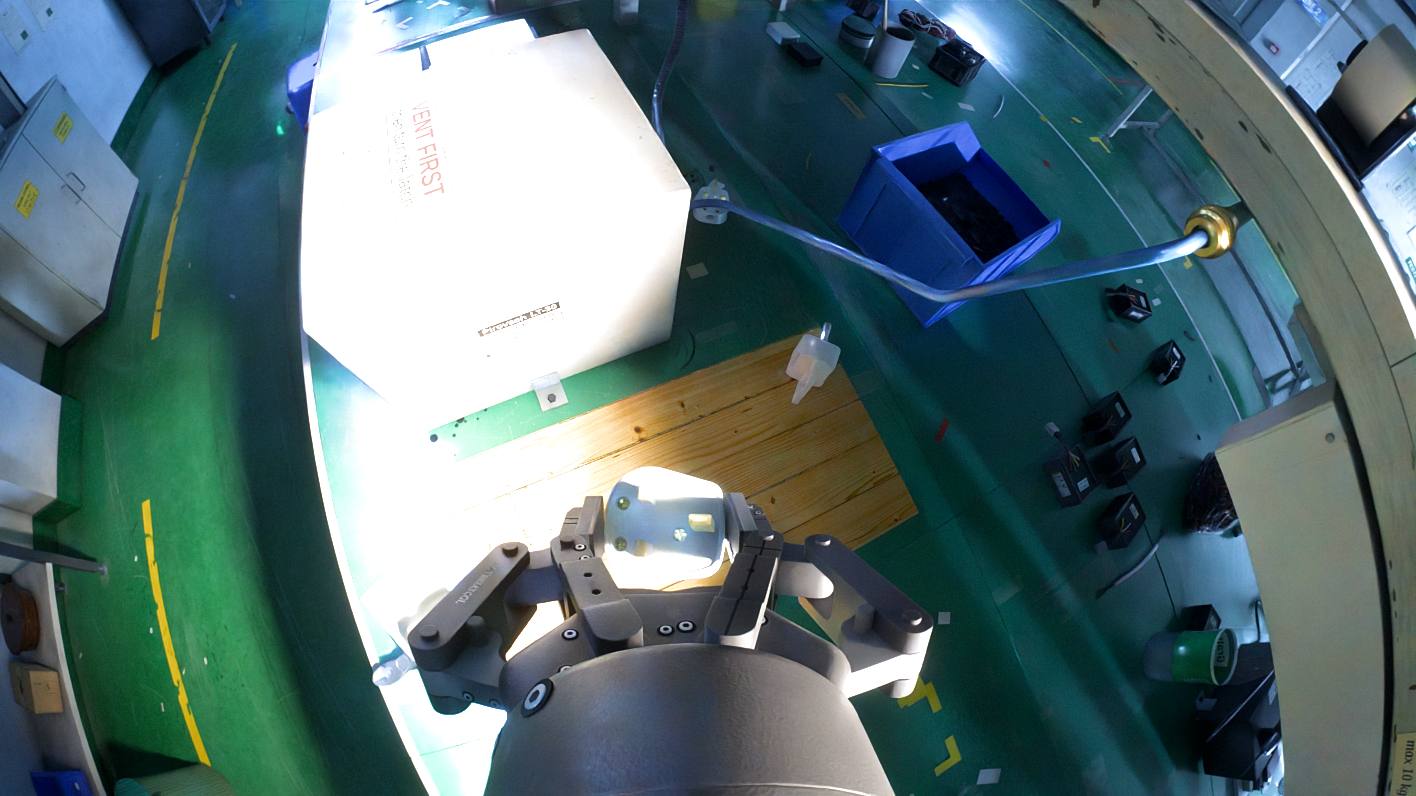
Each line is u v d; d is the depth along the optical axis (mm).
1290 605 149
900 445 572
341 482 478
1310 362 1500
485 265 326
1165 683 485
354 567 449
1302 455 142
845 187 713
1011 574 530
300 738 919
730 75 789
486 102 371
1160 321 733
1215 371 721
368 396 517
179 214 1448
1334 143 139
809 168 719
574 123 368
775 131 742
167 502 1065
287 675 980
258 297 1364
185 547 1033
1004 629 503
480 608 122
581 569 136
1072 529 560
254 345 1303
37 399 805
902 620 118
